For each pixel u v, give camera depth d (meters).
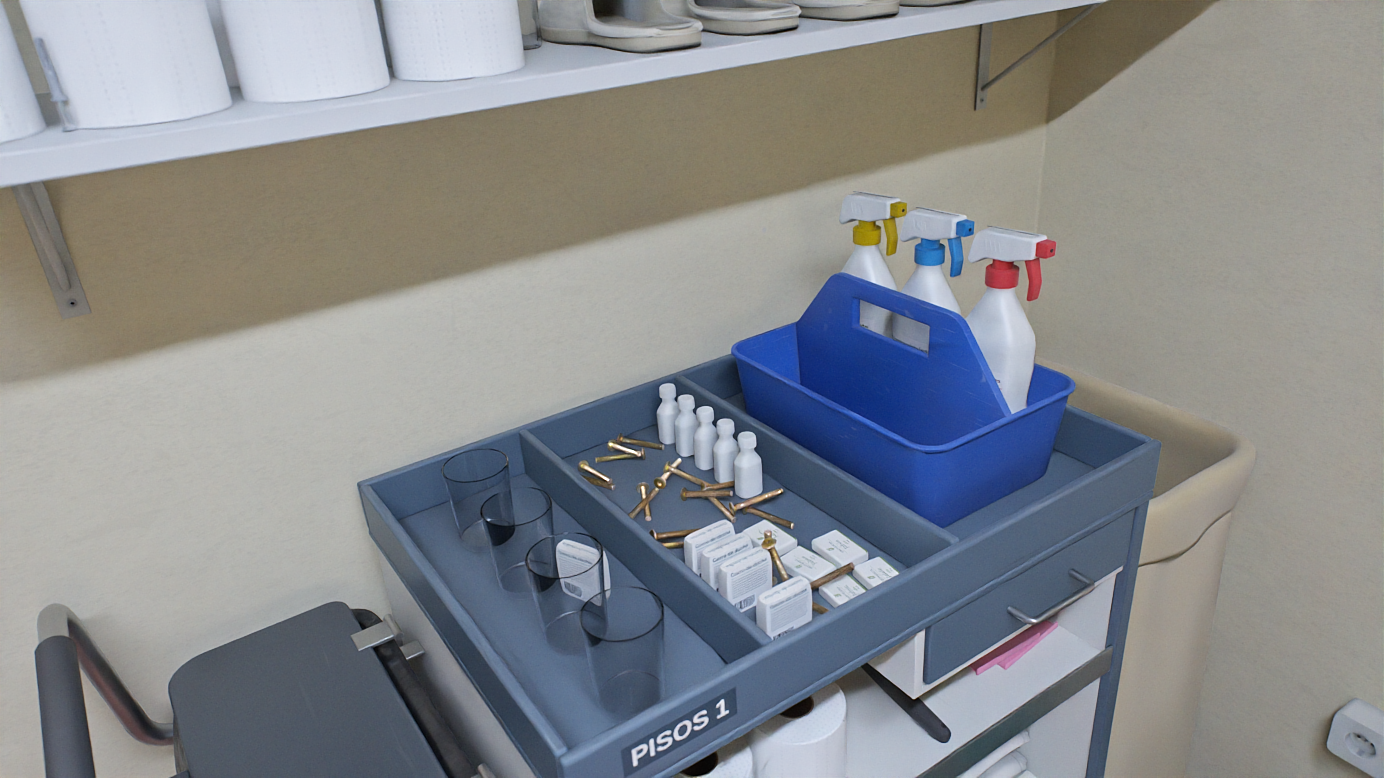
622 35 0.882
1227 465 1.263
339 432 1.122
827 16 1.014
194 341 1.002
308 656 1.017
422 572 0.945
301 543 1.142
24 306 0.910
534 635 0.943
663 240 1.286
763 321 1.435
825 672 0.864
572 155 1.170
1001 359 1.063
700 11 0.975
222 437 1.050
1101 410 1.496
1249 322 1.459
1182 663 1.378
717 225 1.328
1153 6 1.439
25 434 0.946
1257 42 1.338
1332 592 1.479
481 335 1.182
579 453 1.257
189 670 1.010
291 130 0.706
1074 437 1.159
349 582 1.194
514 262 1.174
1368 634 1.455
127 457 1.004
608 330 1.284
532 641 0.936
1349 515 1.424
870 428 1.046
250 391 1.050
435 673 1.058
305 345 1.066
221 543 1.089
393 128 1.041
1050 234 1.702
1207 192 1.453
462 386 1.191
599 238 1.229
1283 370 1.439
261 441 1.075
